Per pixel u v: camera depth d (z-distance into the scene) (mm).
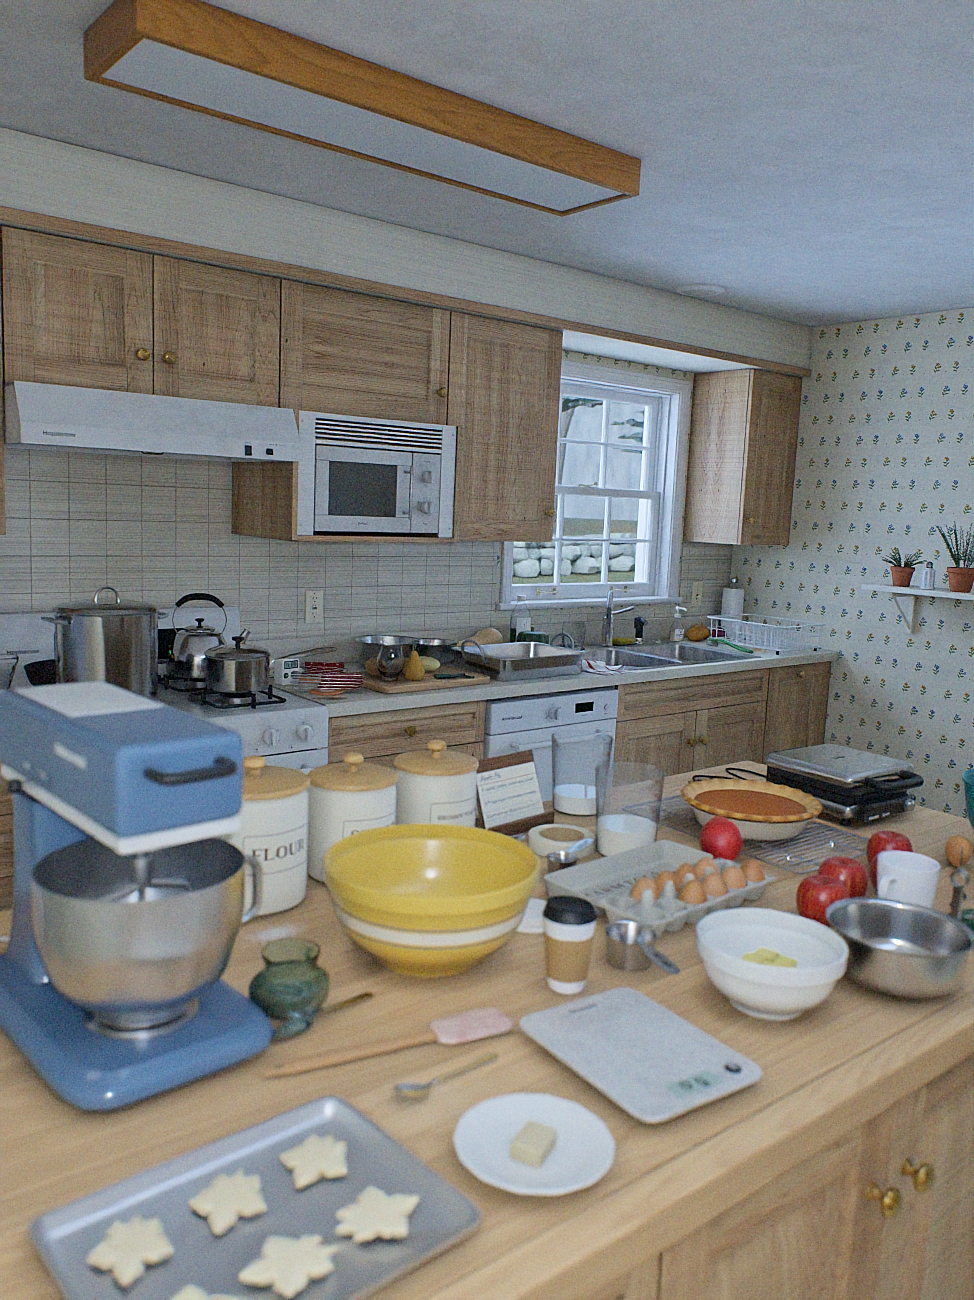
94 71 1886
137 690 2570
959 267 3391
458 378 3413
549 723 3487
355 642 3660
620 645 4386
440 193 2822
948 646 4154
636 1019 1143
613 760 3723
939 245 3133
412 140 2193
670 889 1461
